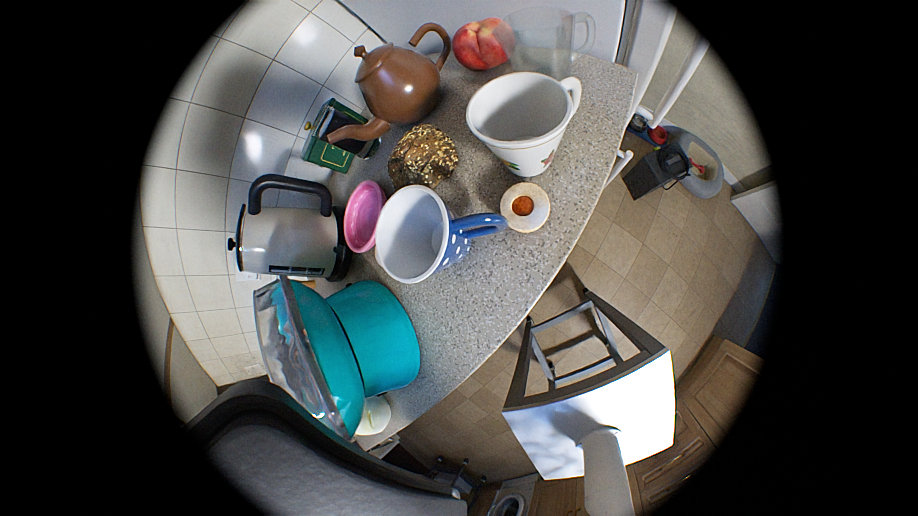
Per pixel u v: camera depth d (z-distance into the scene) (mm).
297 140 268
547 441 240
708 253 367
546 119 116
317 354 100
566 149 140
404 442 1568
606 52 87
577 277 847
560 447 220
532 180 158
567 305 866
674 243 528
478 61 149
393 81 147
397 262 154
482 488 892
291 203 343
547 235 152
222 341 213
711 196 299
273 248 179
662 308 552
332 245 272
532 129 141
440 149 182
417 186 126
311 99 230
